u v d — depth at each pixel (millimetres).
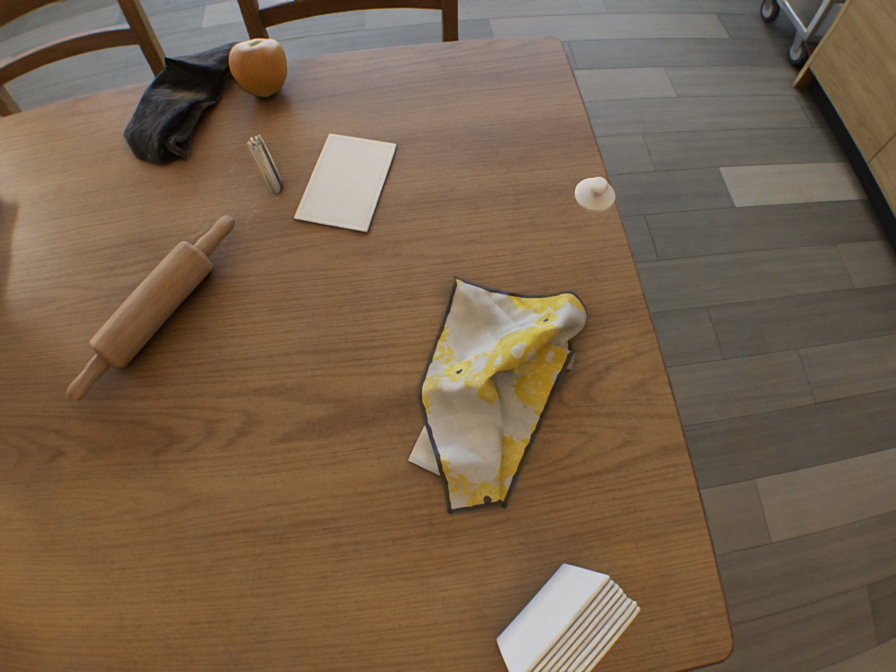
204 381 467
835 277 1326
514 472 435
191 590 398
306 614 393
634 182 1439
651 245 1359
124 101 608
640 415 455
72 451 440
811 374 1220
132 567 403
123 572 402
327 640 386
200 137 580
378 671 378
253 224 532
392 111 592
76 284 506
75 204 546
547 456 441
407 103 597
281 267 512
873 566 1040
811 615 1008
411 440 446
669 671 375
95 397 460
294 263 514
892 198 1284
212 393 462
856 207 1420
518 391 462
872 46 1230
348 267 512
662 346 1249
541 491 430
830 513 1090
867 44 1247
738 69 1636
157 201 545
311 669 377
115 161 569
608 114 1539
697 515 421
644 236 1370
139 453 441
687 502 426
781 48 1691
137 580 400
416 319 490
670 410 456
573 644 278
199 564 406
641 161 1469
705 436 1164
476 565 408
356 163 558
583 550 412
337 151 565
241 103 600
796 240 1370
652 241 1364
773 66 1654
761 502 1104
